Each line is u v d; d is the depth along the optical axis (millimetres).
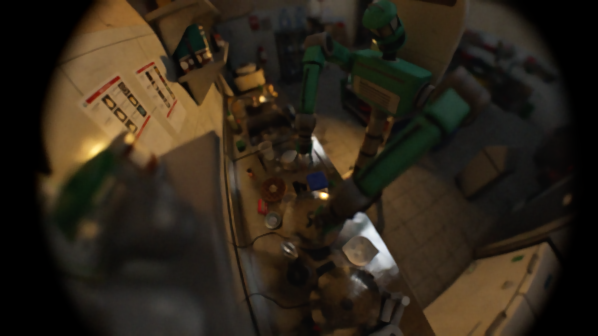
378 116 816
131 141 158
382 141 2241
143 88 353
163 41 489
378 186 285
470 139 2143
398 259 1309
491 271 736
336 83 3511
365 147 1047
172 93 543
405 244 1382
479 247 1054
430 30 429
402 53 591
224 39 2607
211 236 147
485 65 1984
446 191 1652
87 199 52
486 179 1225
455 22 336
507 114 2622
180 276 121
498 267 703
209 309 104
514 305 344
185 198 178
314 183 794
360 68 672
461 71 198
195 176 199
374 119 853
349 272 484
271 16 2599
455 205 1527
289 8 2576
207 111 977
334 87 3381
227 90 1534
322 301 430
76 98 131
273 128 1550
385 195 1730
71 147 124
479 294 638
